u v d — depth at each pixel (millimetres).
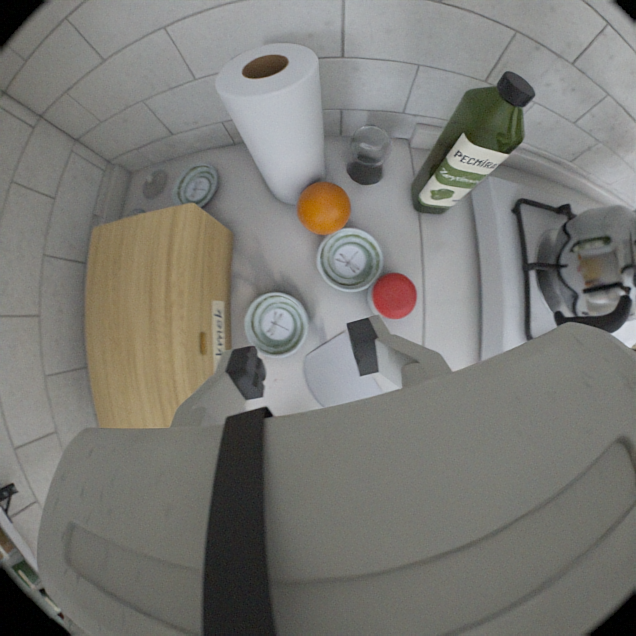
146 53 128
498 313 297
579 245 186
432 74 209
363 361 90
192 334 252
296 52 141
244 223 367
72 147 210
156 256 241
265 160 242
